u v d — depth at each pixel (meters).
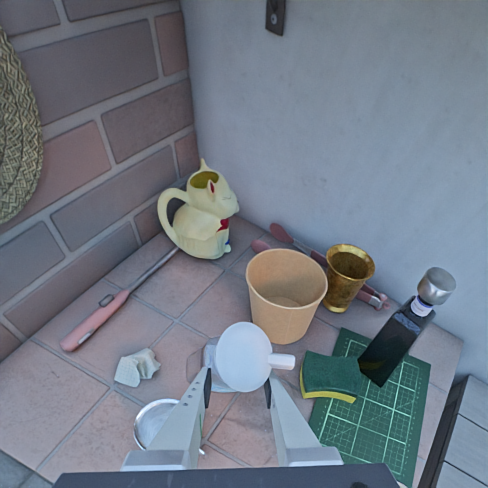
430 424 0.468
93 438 0.360
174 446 0.117
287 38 0.325
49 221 0.343
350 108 0.354
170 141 0.432
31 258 0.344
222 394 0.416
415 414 0.465
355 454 0.419
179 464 0.104
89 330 0.395
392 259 0.496
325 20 0.300
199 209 0.430
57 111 0.290
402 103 0.329
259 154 0.450
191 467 0.123
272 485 0.094
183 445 0.118
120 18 0.294
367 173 0.407
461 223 0.403
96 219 0.392
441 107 0.317
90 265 0.423
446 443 0.545
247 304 0.481
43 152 0.298
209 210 0.429
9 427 0.343
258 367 0.170
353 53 0.312
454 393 0.628
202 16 0.339
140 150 0.395
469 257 0.435
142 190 0.432
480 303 0.484
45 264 0.363
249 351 0.166
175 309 0.451
